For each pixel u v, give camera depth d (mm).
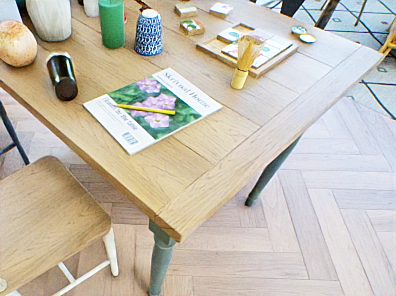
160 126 597
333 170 1536
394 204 1420
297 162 1567
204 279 1217
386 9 2502
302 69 716
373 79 1960
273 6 2534
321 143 1643
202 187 520
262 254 1278
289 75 703
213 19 853
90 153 565
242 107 639
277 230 1343
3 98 1864
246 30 808
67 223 828
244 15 866
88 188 1474
